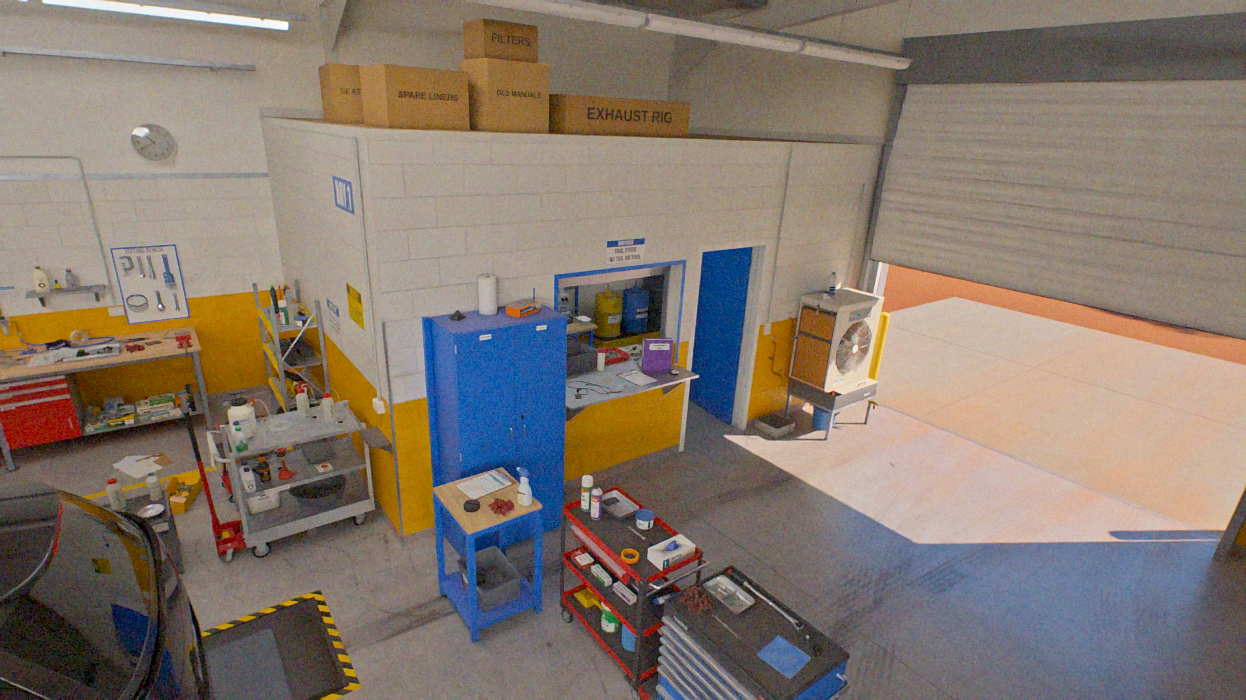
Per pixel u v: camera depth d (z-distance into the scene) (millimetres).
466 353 4084
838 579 4674
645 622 3509
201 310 6629
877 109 6939
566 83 8287
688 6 8250
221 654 3728
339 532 4930
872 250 7064
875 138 7012
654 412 5989
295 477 4673
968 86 6114
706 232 5654
